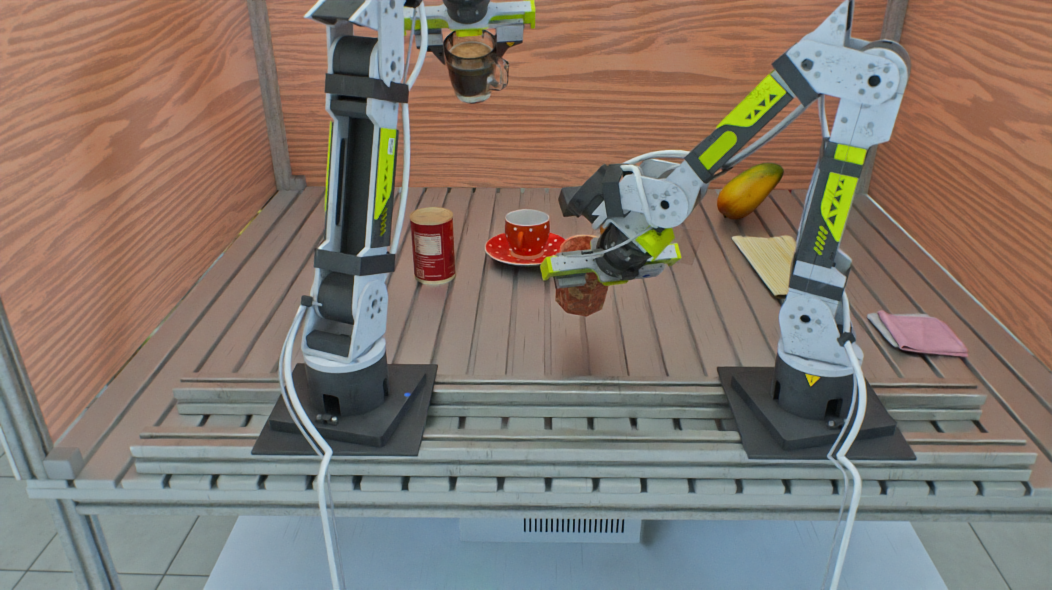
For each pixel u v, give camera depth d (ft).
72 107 3.287
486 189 5.855
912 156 5.092
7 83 2.888
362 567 4.666
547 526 4.782
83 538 3.164
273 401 3.345
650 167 3.121
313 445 2.825
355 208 3.017
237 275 4.552
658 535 4.905
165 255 4.107
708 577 4.609
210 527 6.001
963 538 5.932
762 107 2.627
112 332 3.606
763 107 2.626
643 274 3.502
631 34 5.371
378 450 2.907
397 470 2.996
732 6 5.281
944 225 4.679
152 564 5.672
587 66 5.473
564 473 2.996
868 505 3.007
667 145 5.731
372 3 2.638
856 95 2.491
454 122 5.664
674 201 2.907
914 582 4.582
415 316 4.128
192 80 4.407
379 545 4.821
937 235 4.761
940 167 4.732
